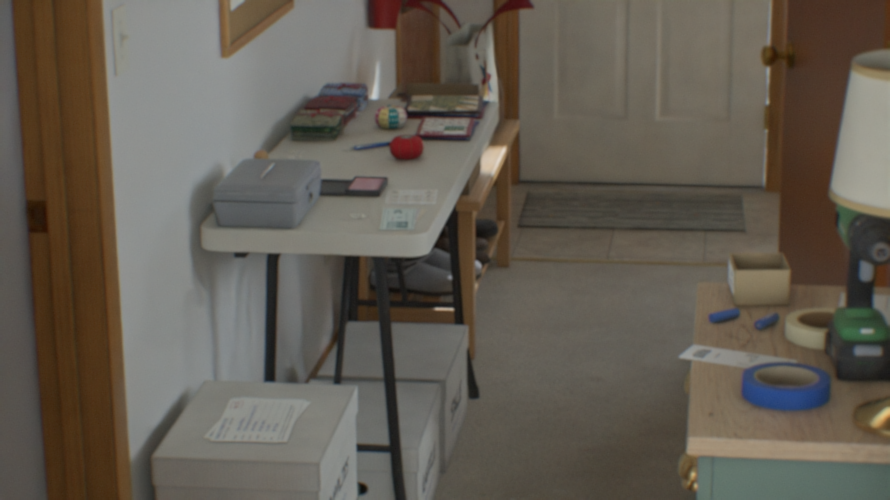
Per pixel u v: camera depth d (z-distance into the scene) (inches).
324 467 138.42
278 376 184.94
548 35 277.72
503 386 204.31
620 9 275.54
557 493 177.56
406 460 164.16
